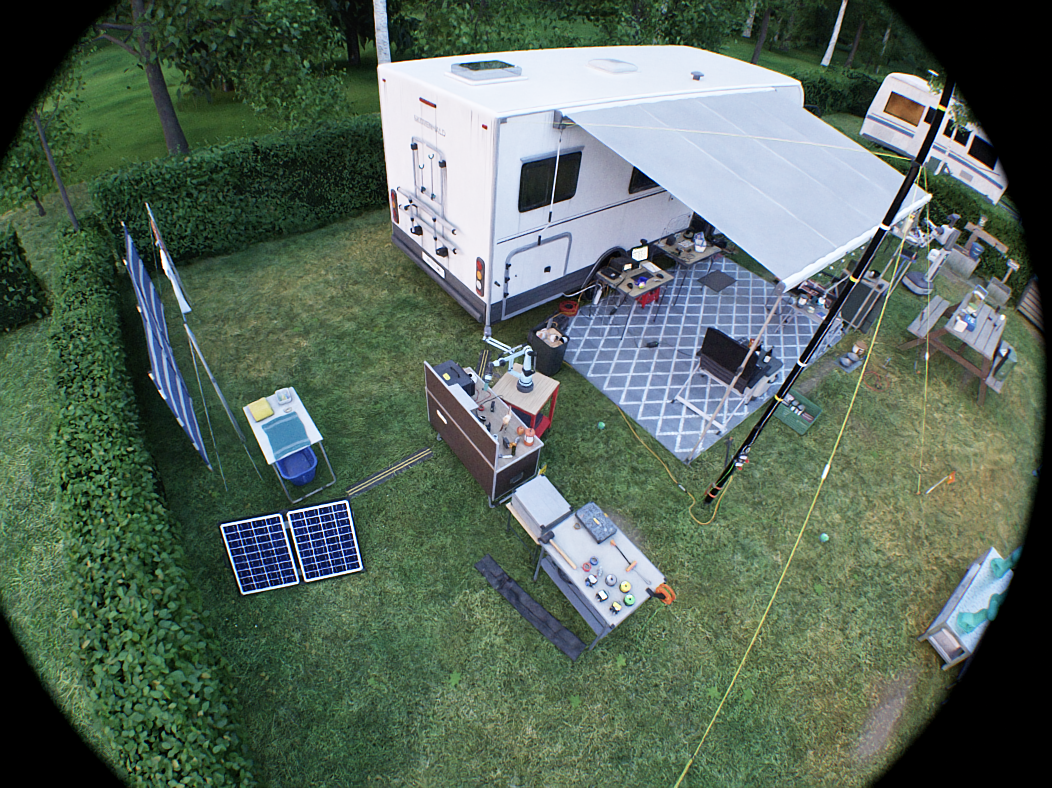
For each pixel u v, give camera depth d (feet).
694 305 21.806
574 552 10.714
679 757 9.718
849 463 15.795
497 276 16.545
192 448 14.782
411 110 16.022
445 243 17.164
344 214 25.154
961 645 10.081
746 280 23.653
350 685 10.491
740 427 16.668
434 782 9.264
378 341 18.906
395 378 17.482
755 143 15.065
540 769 9.542
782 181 13.694
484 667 11.004
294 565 11.916
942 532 13.880
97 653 7.169
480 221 15.384
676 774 9.460
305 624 11.375
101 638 7.503
